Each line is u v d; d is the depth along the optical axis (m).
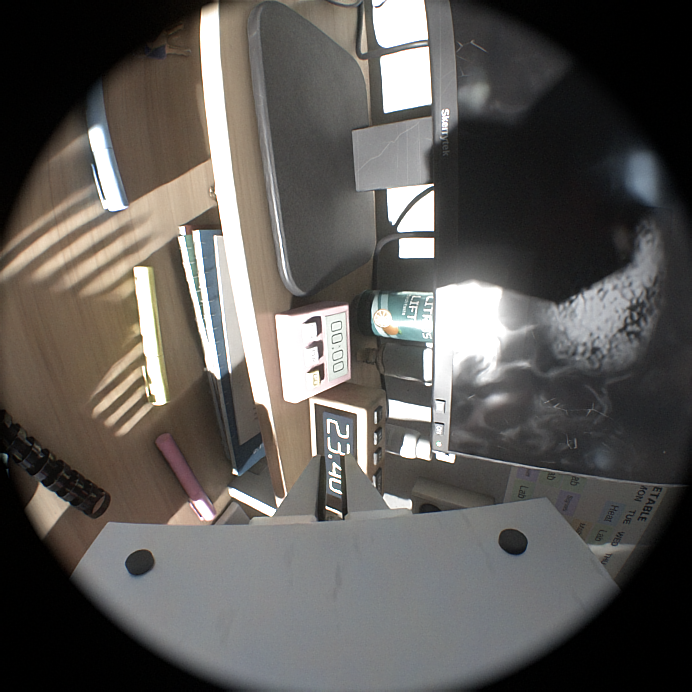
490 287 0.229
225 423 0.320
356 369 0.388
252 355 0.247
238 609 0.053
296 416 0.291
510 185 0.199
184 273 0.287
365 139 0.288
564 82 0.162
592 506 0.382
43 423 0.196
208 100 0.186
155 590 0.055
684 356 0.187
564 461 0.255
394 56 0.322
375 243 0.393
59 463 0.203
